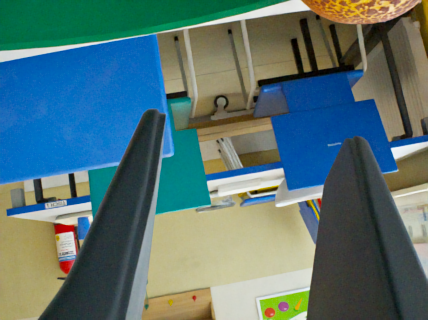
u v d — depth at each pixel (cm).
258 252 369.1
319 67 312.8
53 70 52.6
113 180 5.8
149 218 5.7
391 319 5.0
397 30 220.7
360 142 6.8
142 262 5.8
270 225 372.7
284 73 312.6
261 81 184.1
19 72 52.2
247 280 365.4
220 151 371.5
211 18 7.3
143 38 53.6
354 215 6.3
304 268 368.1
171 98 180.0
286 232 372.2
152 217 6.3
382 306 5.3
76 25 7.2
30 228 366.6
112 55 53.3
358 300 5.9
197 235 369.8
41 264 362.5
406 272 5.4
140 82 53.9
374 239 5.7
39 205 165.4
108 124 53.7
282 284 365.7
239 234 370.9
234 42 246.1
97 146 53.7
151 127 6.4
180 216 371.7
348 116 168.0
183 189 157.2
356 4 28.8
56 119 53.0
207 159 377.5
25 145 52.8
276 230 372.2
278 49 267.2
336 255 6.7
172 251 367.3
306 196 184.3
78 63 52.9
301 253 369.9
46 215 184.4
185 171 159.7
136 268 5.0
